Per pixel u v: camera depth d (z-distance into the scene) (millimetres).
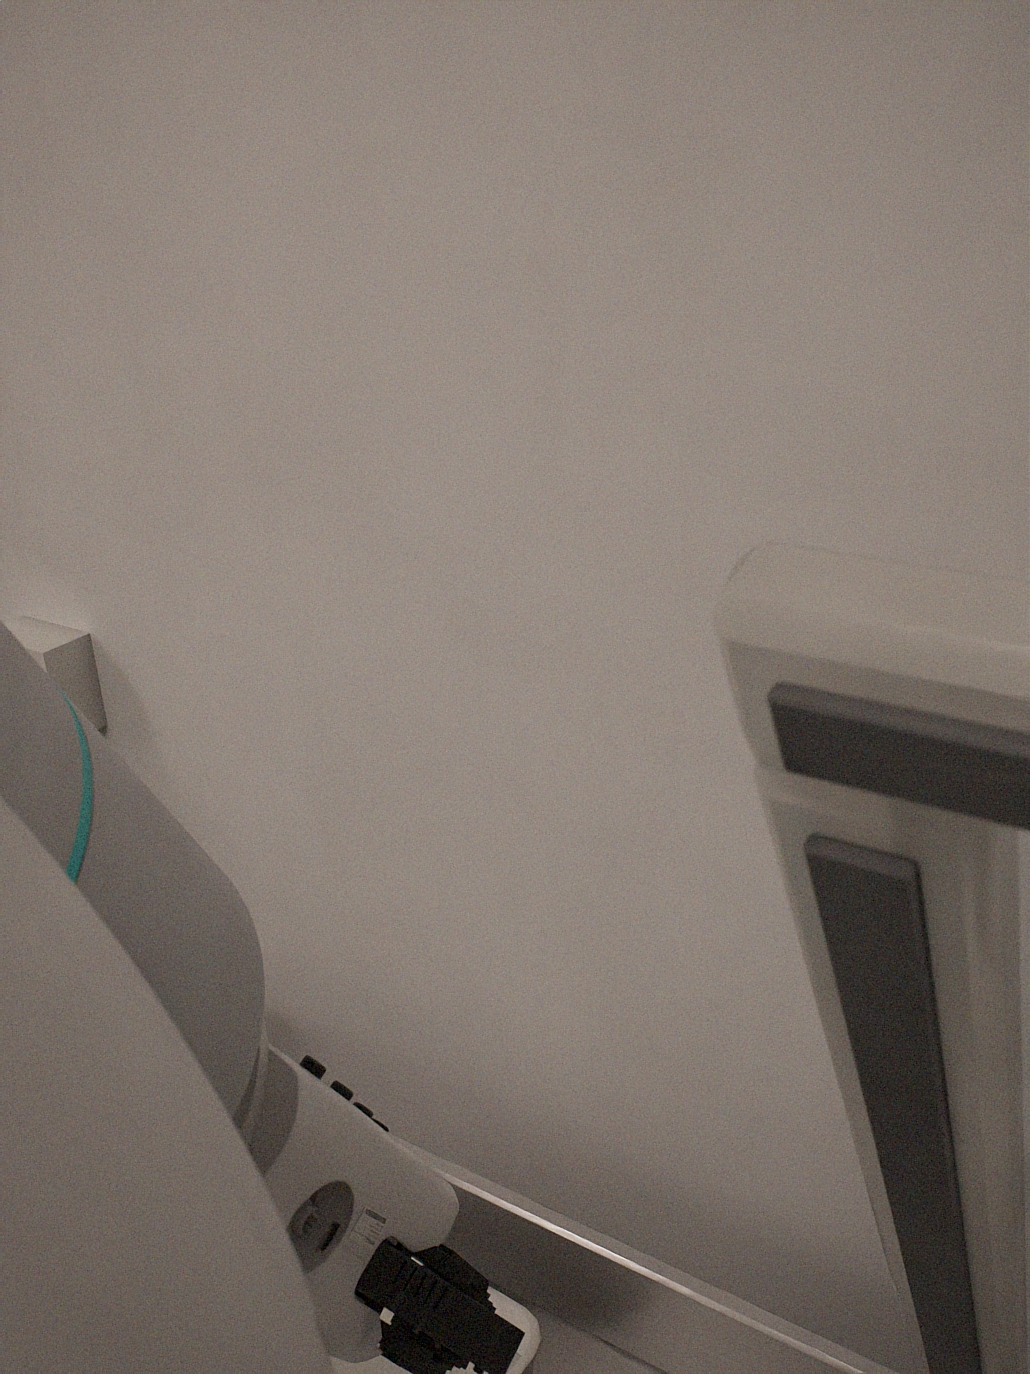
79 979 116
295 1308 115
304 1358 108
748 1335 749
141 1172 97
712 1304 759
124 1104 104
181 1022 218
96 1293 78
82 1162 87
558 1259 820
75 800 194
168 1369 81
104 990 122
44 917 119
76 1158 87
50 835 186
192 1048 222
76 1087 96
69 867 190
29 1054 91
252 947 251
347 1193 284
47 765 188
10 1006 94
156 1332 82
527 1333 765
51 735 192
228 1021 233
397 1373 809
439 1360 326
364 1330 304
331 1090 284
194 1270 95
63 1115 90
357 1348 305
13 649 193
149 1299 84
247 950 247
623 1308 803
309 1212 276
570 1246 809
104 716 1033
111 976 129
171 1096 119
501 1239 846
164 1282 88
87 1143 90
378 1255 303
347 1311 295
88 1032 108
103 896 197
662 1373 806
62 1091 92
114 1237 85
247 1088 266
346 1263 288
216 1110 135
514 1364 786
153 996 145
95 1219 84
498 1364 307
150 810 224
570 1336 832
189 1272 93
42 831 184
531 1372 761
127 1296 81
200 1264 97
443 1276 352
